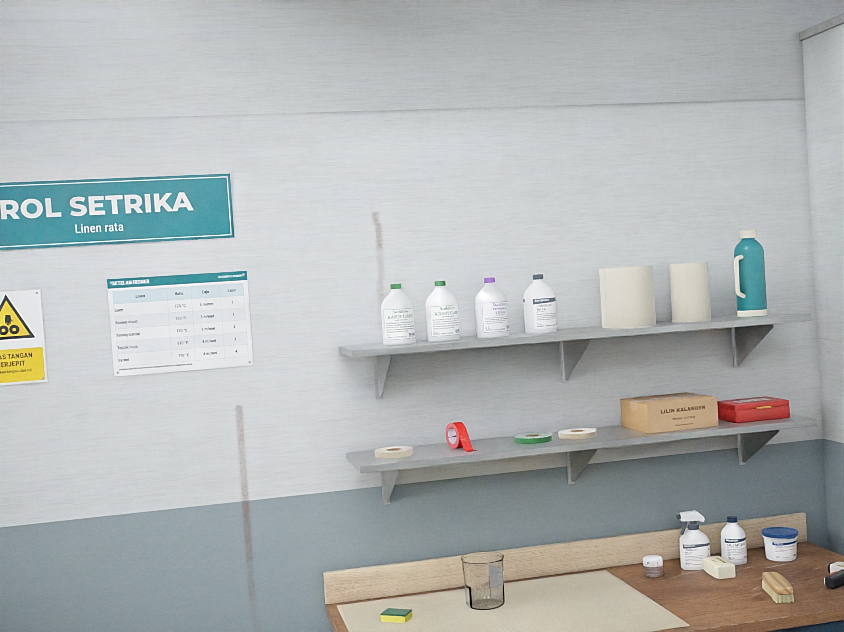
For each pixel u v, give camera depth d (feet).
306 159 10.785
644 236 11.620
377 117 10.939
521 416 11.346
